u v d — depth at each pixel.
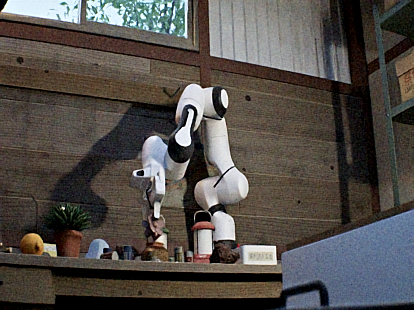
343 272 1.453
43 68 2.614
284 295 0.947
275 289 2.251
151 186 2.211
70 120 2.621
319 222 3.089
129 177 2.686
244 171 2.959
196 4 3.050
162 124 2.817
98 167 2.631
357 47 3.487
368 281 1.369
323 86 3.299
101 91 2.690
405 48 3.175
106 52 2.770
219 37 3.184
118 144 2.698
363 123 3.376
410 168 3.090
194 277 2.118
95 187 2.605
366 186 3.286
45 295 1.851
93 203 2.586
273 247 2.329
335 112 3.299
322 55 3.480
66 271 1.922
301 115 3.187
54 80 2.601
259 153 3.019
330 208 3.141
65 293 1.904
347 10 3.586
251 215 2.926
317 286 0.862
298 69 3.374
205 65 2.987
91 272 1.959
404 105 2.512
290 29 3.408
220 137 2.676
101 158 2.646
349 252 1.440
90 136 2.647
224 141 2.684
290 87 3.198
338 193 3.186
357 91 3.407
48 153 2.543
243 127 3.009
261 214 2.946
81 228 2.100
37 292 1.842
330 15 3.571
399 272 1.281
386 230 1.331
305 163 3.132
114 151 2.682
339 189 3.195
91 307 2.422
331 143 3.239
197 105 2.486
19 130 2.507
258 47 3.273
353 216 3.199
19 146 2.492
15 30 2.588
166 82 2.873
